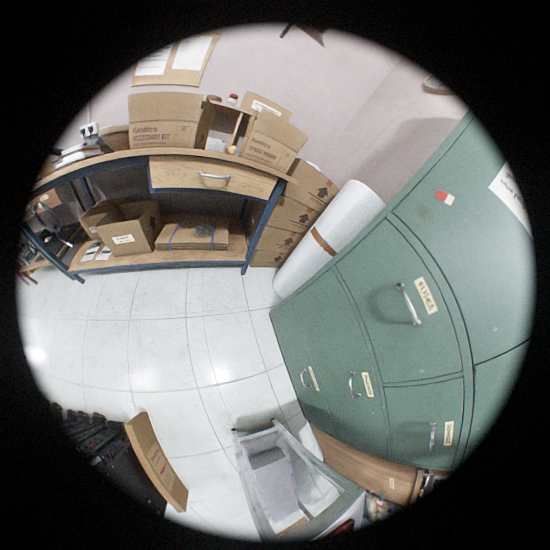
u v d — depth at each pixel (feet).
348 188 1.176
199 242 2.127
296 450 0.539
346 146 1.468
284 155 0.949
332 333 1.279
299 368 1.845
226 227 2.779
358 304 0.994
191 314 2.089
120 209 0.797
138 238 1.159
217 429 0.896
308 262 2.248
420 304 0.440
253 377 1.939
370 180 1.428
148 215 1.183
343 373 1.037
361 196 1.057
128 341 0.947
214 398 1.326
